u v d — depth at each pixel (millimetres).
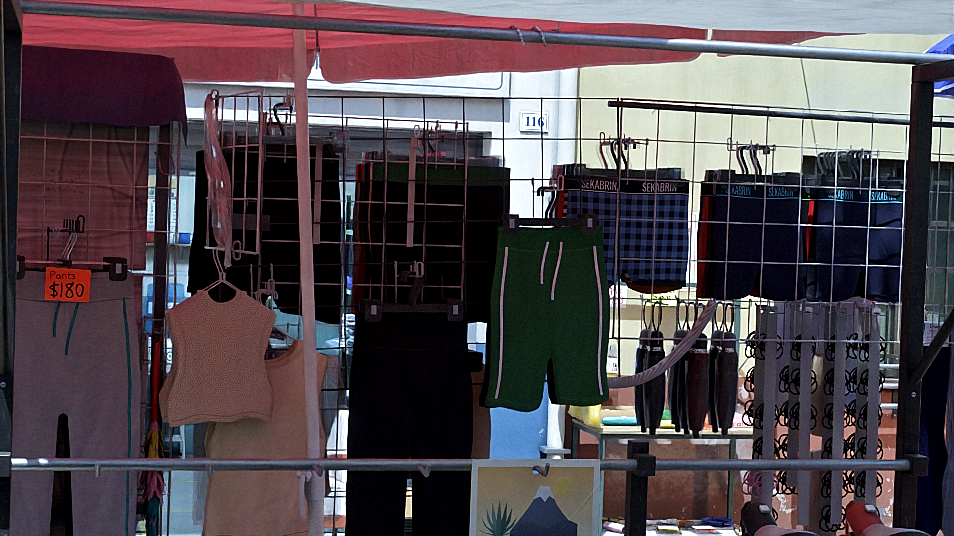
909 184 2484
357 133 9031
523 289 4172
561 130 8842
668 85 9056
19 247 3830
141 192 3933
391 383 4059
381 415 4056
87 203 3885
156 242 3917
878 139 9336
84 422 3733
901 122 4484
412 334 4069
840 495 4526
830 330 4581
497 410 8920
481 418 4269
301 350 3994
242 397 3895
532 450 8971
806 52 2429
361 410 4040
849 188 4477
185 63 4773
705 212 4487
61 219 3864
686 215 4418
